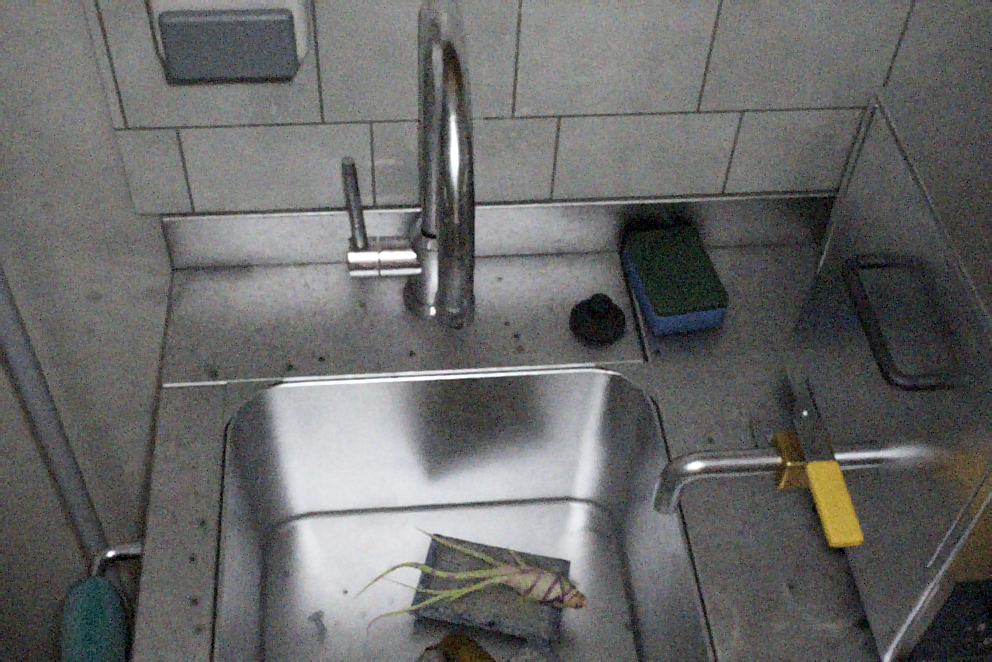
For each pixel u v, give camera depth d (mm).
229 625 860
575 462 1077
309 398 977
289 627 1023
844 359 843
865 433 812
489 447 1048
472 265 727
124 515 1343
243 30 759
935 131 746
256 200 997
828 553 879
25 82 900
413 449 1040
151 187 976
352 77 913
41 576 1422
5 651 1549
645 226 1055
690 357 997
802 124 991
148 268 1058
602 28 901
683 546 880
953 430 686
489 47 904
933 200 704
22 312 1084
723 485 915
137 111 918
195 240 1016
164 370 966
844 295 838
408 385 977
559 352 995
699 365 992
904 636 773
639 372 986
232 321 1003
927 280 710
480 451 1051
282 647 1011
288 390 967
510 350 995
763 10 902
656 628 965
